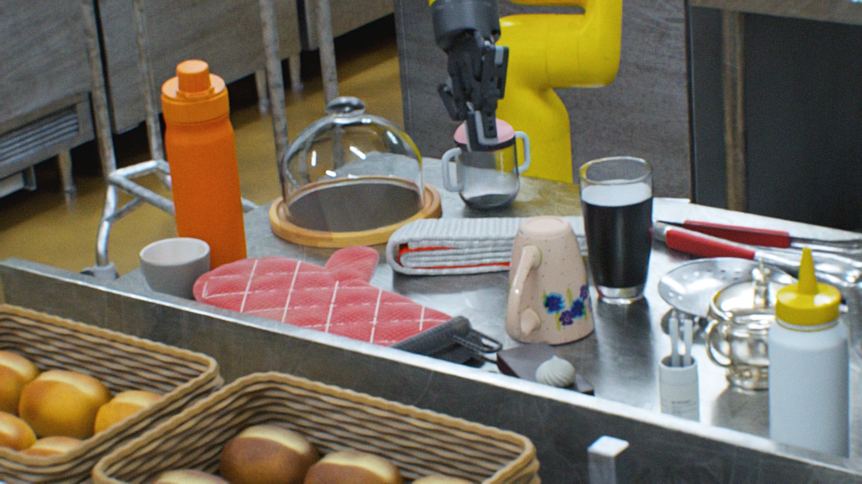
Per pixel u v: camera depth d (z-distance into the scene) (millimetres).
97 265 4532
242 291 2264
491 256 2369
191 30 5433
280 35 5707
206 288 2285
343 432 1865
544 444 1921
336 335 2055
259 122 5716
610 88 3700
